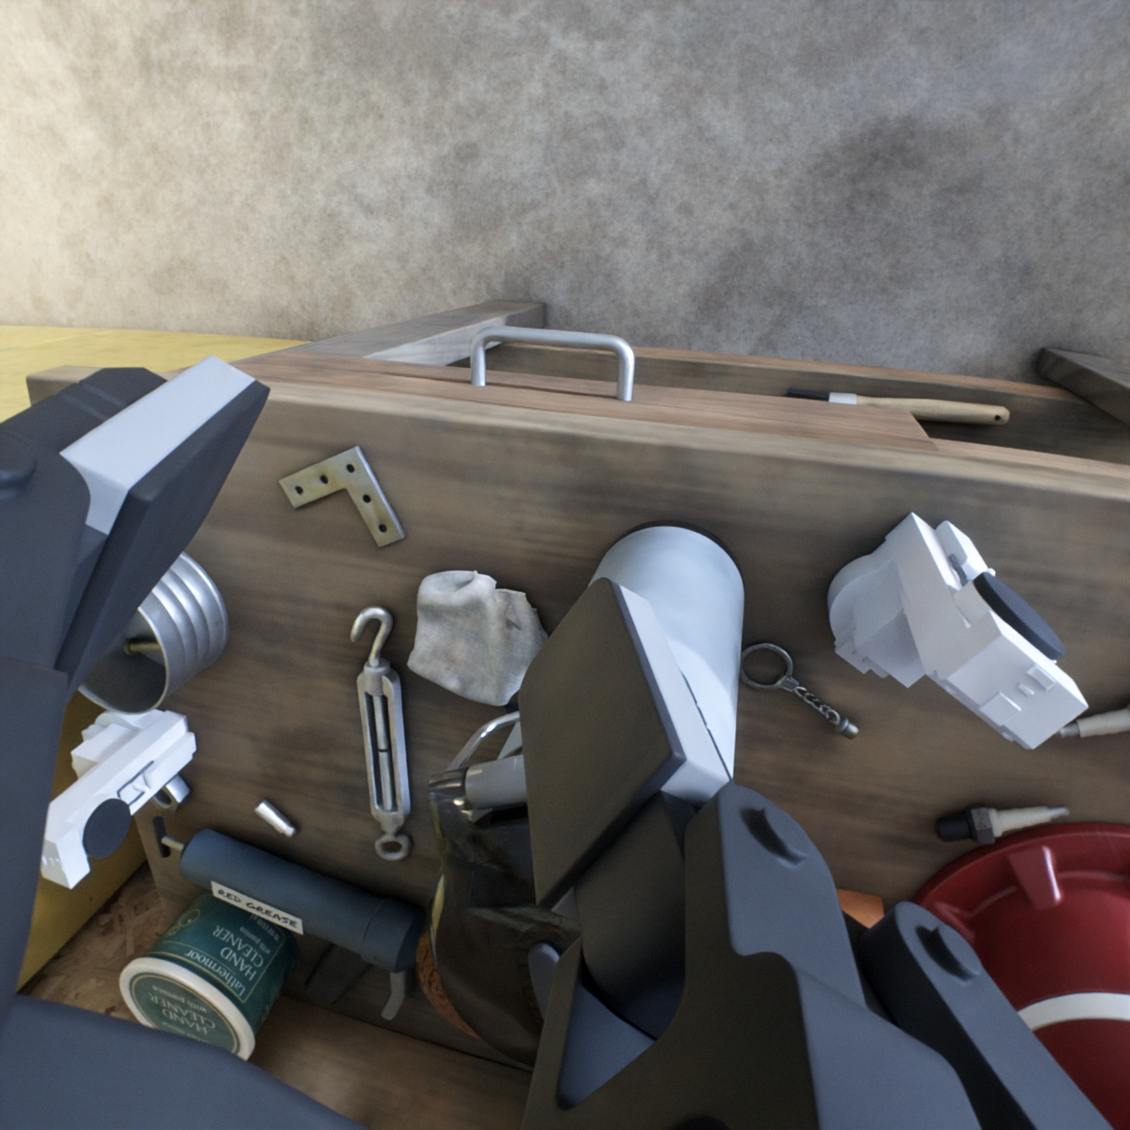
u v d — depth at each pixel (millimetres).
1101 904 388
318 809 566
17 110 1316
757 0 969
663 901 60
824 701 417
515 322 1082
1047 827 410
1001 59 927
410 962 547
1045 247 1000
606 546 413
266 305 1351
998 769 406
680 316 1173
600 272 1178
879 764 424
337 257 1279
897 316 1093
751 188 1074
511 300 1232
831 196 1051
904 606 308
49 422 57
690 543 360
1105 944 369
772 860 58
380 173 1201
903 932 60
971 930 428
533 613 433
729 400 482
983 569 316
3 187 1390
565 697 89
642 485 392
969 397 917
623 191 1121
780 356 1159
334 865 589
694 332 1178
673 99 1051
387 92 1145
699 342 1182
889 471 357
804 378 959
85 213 1367
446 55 1100
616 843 69
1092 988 355
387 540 444
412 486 429
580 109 1088
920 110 973
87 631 54
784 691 421
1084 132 936
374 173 1204
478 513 425
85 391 64
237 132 1230
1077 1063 335
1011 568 360
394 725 492
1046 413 899
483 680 437
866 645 328
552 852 74
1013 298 1039
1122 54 904
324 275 1299
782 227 1085
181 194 1303
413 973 622
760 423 427
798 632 404
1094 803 398
